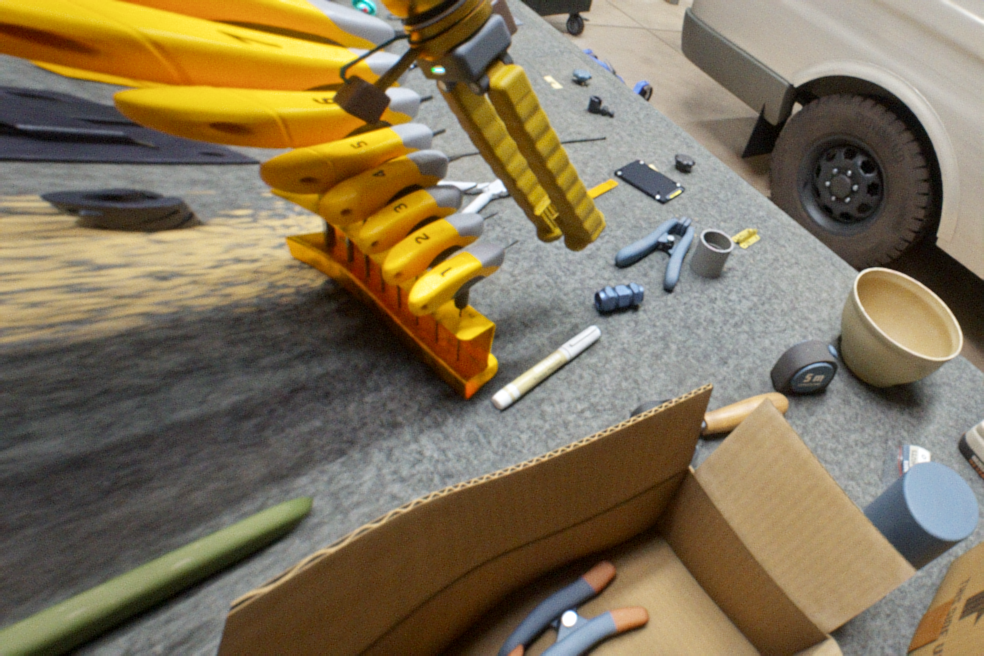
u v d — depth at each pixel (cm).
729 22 230.7
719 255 71.7
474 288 56.1
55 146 51.5
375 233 34.0
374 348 44.0
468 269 39.0
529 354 52.9
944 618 40.9
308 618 20.6
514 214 68.1
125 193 46.4
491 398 47.1
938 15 177.3
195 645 31.5
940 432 68.4
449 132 74.6
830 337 74.7
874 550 31.7
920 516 32.4
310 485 35.3
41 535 34.2
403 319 45.3
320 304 44.8
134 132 54.4
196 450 36.3
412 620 25.0
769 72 223.2
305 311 43.9
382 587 22.1
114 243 45.8
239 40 33.0
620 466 31.5
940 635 39.1
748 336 68.1
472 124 40.9
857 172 216.6
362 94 28.6
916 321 76.1
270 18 34.8
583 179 80.4
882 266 261.7
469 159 72.7
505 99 36.1
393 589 22.6
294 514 32.9
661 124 106.0
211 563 31.9
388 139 37.5
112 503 34.8
